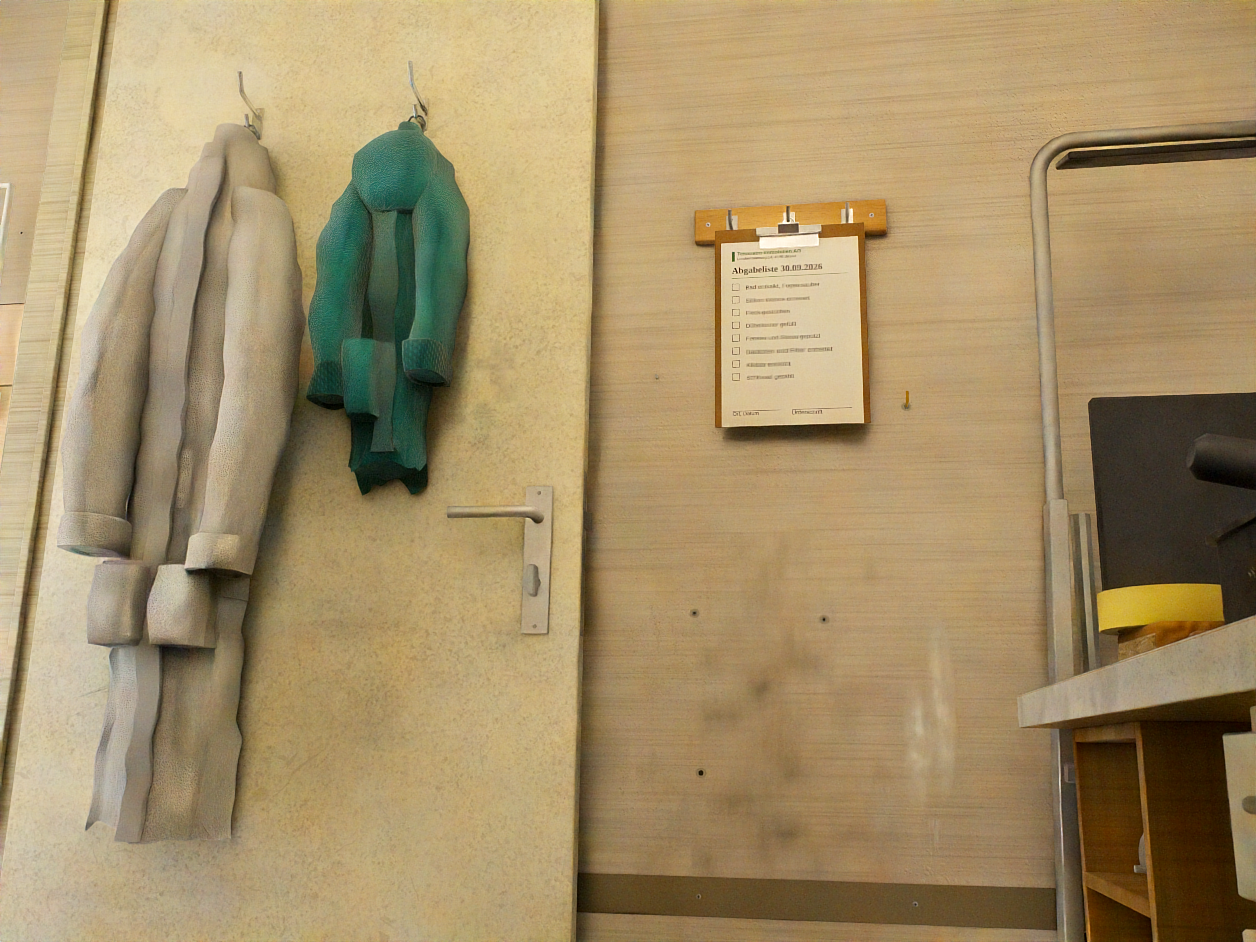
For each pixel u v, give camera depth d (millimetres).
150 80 1883
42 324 1866
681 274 1881
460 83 1808
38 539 1777
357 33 1853
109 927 1570
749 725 1697
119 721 1496
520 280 1716
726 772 1687
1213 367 1709
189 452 1575
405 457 1584
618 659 1751
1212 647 691
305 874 1553
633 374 1854
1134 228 1777
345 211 1639
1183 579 1445
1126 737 1144
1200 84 1814
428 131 1795
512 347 1693
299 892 1548
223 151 1694
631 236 1911
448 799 1552
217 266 1621
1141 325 1741
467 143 1781
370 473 1640
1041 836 1599
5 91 2198
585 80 1781
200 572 1489
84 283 1810
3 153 2165
